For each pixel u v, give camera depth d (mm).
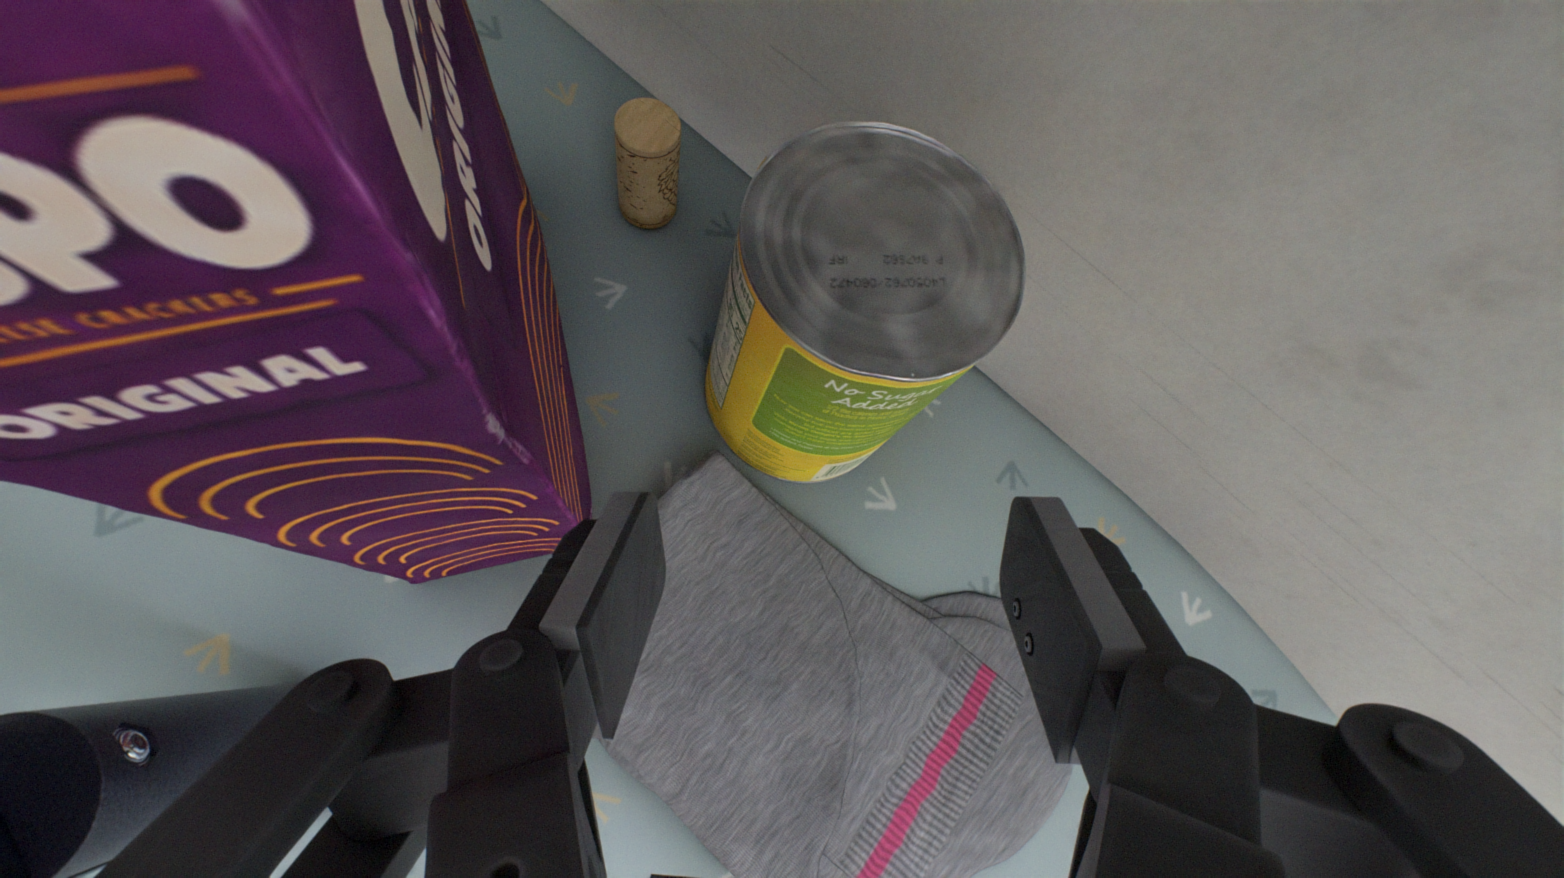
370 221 55
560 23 292
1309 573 281
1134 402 276
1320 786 65
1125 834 52
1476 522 216
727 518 233
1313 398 222
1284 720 72
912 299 162
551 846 53
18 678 196
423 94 83
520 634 83
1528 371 176
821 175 168
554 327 200
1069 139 213
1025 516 103
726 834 203
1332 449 231
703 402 254
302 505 116
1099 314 255
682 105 331
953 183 174
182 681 202
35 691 195
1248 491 270
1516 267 162
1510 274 164
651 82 334
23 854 105
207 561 212
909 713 225
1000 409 274
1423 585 247
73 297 53
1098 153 210
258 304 60
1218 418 254
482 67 173
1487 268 166
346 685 75
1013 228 174
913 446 263
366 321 68
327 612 213
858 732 220
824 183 168
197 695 149
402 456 102
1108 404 287
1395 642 277
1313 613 297
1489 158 151
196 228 50
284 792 65
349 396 80
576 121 279
